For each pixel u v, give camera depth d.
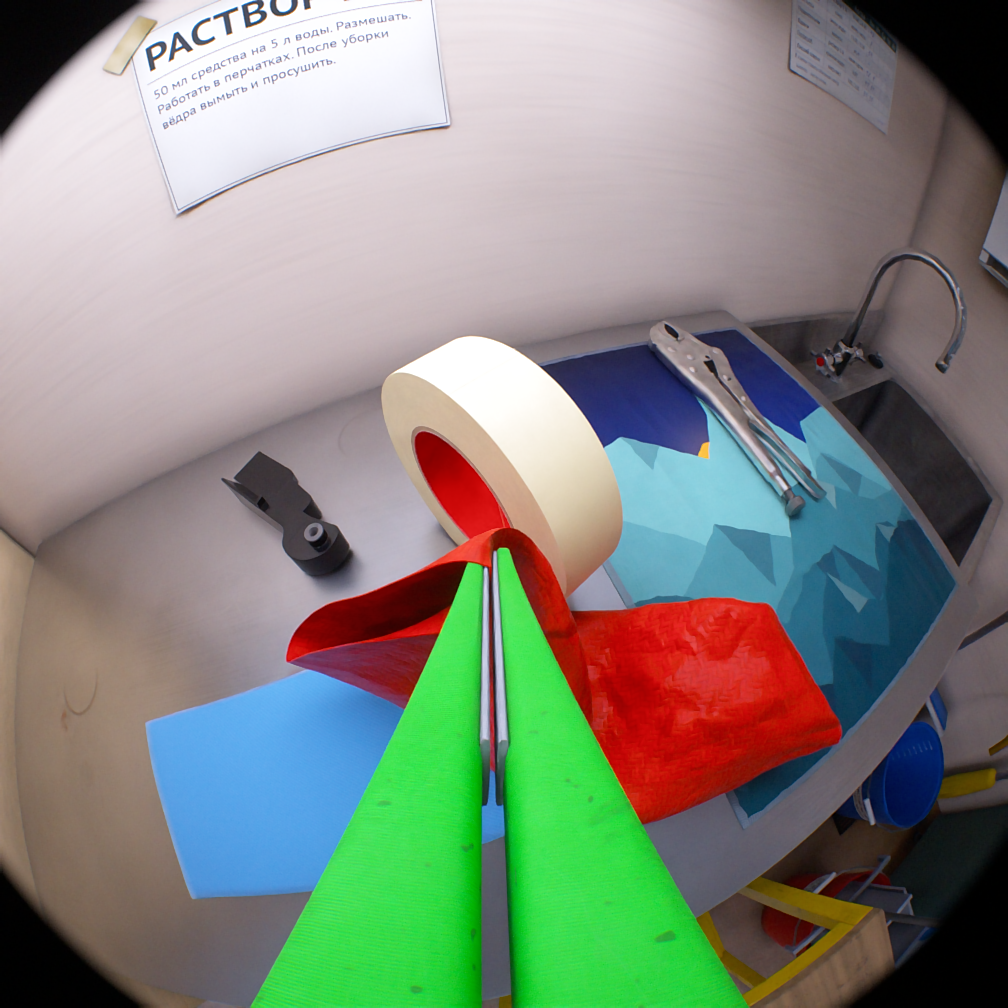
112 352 0.220
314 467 0.311
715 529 0.259
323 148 0.190
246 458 0.324
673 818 0.161
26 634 0.216
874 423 0.663
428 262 0.294
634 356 0.373
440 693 0.053
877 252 0.425
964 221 0.264
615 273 0.359
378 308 0.310
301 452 0.322
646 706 0.162
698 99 0.214
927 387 0.530
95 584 0.253
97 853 0.118
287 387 0.330
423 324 0.338
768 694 0.136
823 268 0.429
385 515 0.281
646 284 0.381
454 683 0.055
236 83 0.123
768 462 0.270
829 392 0.540
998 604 0.402
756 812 0.153
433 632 0.109
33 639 0.214
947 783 0.437
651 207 0.306
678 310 0.424
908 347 0.545
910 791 0.502
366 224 0.249
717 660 0.151
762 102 0.213
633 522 0.267
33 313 0.150
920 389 0.551
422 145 0.214
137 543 0.277
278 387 0.326
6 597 0.221
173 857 0.136
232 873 0.137
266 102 0.145
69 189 0.108
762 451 0.276
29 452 0.219
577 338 0.394
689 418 0.321
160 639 0.227
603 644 0.191
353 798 0.174
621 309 0.399
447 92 0.184
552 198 0.279
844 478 0.278
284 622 0.237
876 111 0.193
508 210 0.278
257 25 0.094
